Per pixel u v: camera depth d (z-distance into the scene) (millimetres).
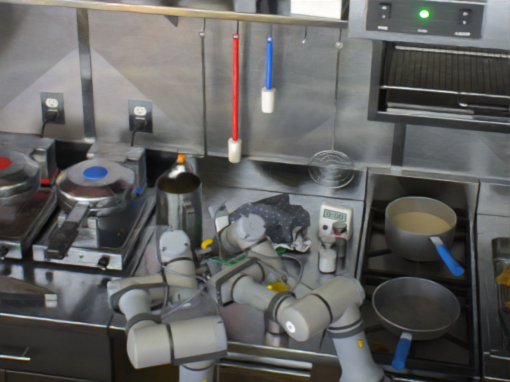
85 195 2552
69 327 2385
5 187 2594
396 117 2303
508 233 2730
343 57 2705
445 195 2800
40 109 2954
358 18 1866
